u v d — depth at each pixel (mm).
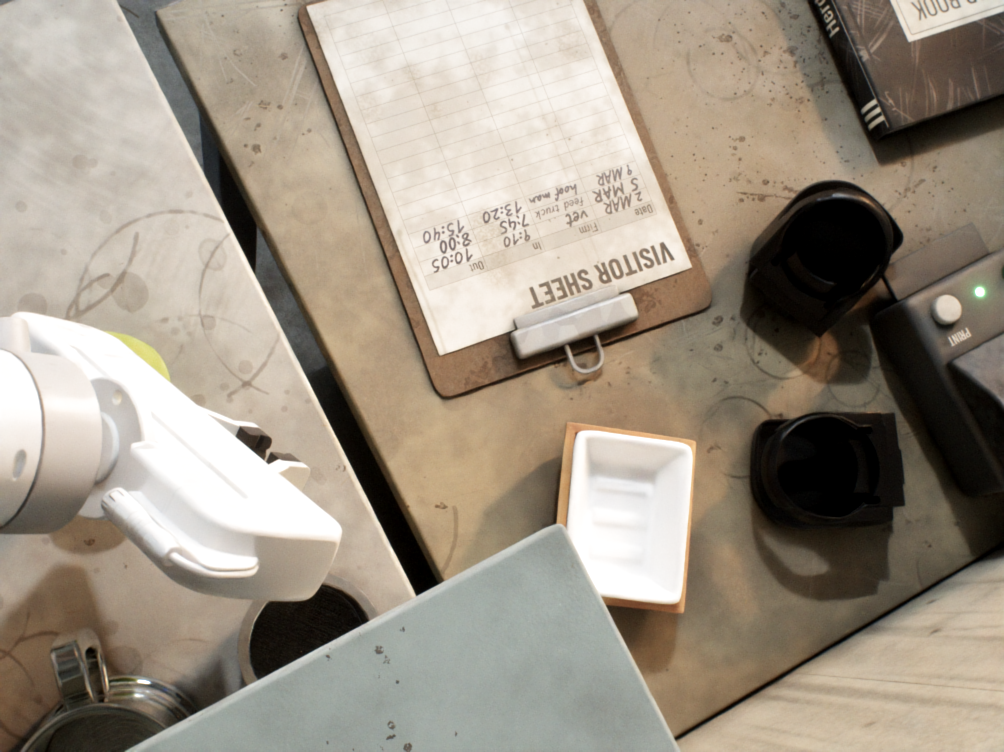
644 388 988
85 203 788
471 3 1016
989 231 1066
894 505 950
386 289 967
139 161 799
